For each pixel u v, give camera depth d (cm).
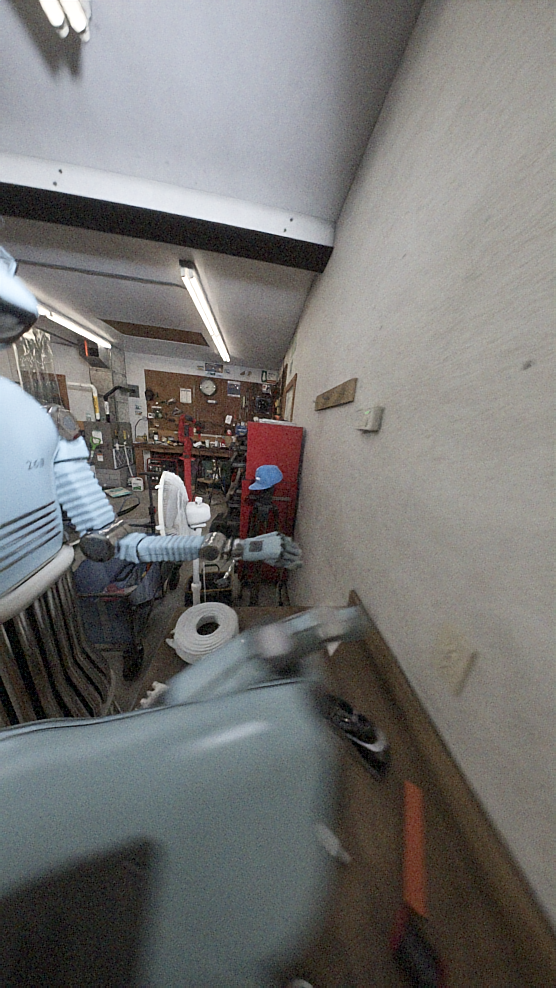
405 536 54.6
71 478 51.5
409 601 51.8
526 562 30.1
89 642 57.8
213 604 66.9
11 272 32.1
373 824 34.2
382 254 73.0
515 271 33.2
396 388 61.7
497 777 31.5
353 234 99.3
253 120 85.6
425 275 52.6
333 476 107.0
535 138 31.0
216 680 8.1
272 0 59.0
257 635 10.1
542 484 28.9
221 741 6.6
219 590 167.3
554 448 27.9
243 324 270.6
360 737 41.1
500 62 36.2
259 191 113.1
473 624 36.7
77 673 51.6
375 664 59.4
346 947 25.2
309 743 7.3
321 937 25.7
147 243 155.2
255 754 6.6
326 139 89.4
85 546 55.0
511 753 30.1
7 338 34.9
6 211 120.8
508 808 29.9
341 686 53.3
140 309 255.8
